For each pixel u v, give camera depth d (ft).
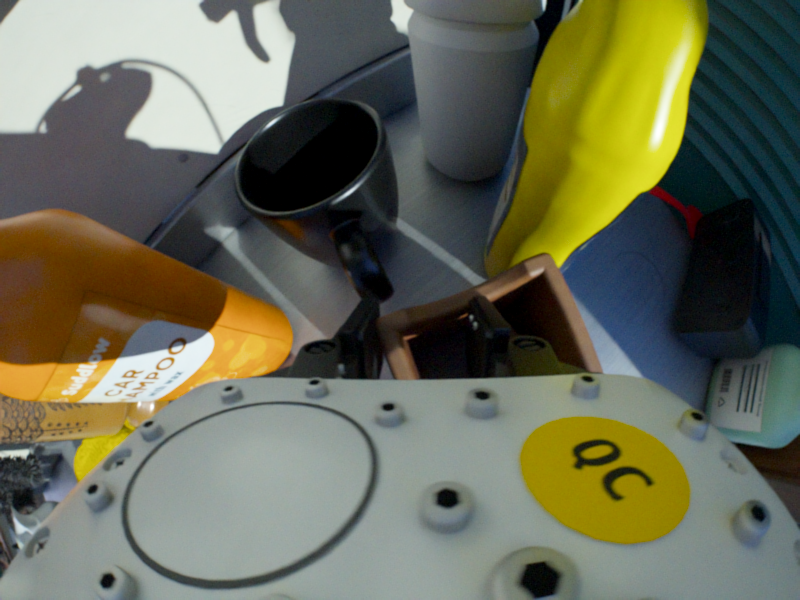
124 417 0.480
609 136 0.179
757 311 0.303
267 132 0.465
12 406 0.217
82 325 0.214
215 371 0.496
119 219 0.544
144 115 0.402
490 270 0.615
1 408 0.194
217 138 0.581
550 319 0.364
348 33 0.522
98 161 0.395
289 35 0.453
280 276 0.770
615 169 0.199
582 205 0.266
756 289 0.306
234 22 0.356
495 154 0.594
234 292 0.523
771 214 0.311
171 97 0.414
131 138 0.420
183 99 0.438
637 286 0.597
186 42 0.333
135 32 0.243
